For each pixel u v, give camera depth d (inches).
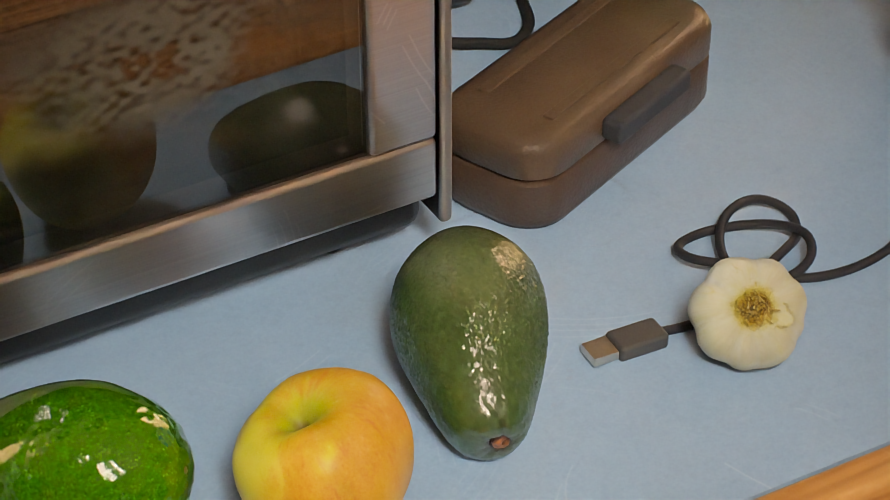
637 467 37.39
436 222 42.56
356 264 41.58
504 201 41.99
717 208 42.89
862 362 39.43
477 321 36.91
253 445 34.61
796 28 47.77
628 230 42.36
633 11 44.56
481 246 37.64
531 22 47.55
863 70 46.53
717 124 45.03
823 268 41.47
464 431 36.72
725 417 38.33
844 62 46.76
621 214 42.75
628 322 40.28
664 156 44.19
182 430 35.05
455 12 48.28
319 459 33.90
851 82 46.18
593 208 42.89
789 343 38.73
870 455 37.59
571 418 38.32
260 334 40.04
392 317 37.99
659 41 43.72
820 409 38.49
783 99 45.71
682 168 43.88
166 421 34.67
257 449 34.50
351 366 39.37
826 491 36.92
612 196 43.19
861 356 39.55
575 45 43.61
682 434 38.01
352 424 34.22
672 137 44.69
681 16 44.42
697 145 44.48
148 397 35.18
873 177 43.65
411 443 35.21
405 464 34.96
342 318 40.38
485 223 42.53
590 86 42.44
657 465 37.43
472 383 36.68
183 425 38.20
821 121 45.11
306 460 33.92
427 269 37.56
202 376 39.17
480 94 42.32
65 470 33.88
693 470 37.33
